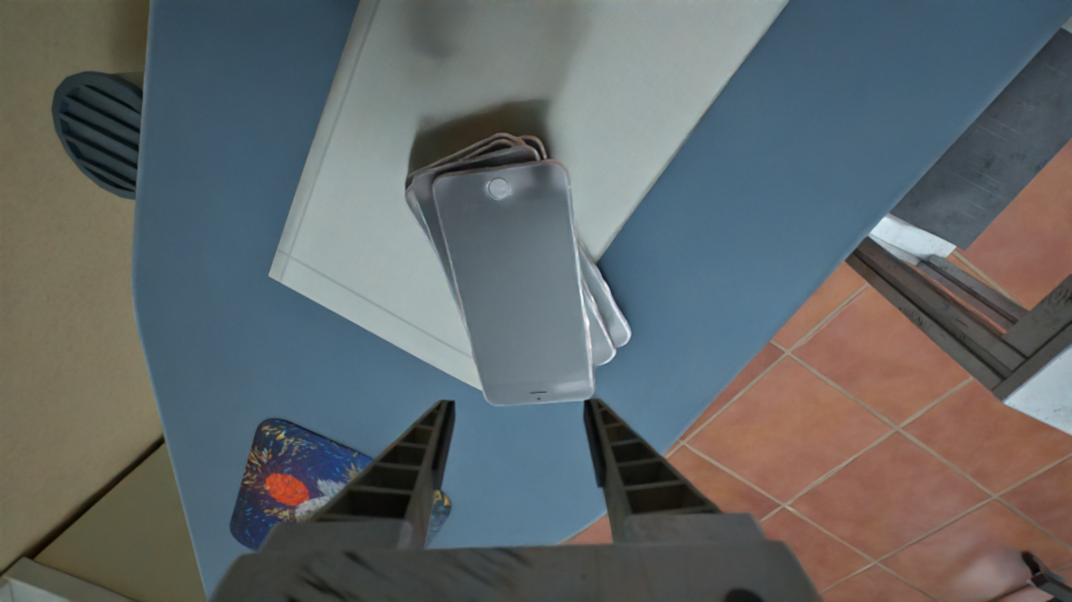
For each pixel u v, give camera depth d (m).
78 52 0.411
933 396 1.324
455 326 0.319
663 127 0.248
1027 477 1.417
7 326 0.474
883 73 0.227
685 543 0.078
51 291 0.503
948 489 1.468
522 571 0.073
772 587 0.071
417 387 0.350
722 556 0.076
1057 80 0.753
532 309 0.256
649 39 0.230
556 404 0.343
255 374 0.363
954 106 0.230
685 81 0.237
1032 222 1.087
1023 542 1.533
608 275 0.292
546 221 0.233
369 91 0.255
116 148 0.350
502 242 0.240
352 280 0.311
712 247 0.276
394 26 0.240
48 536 0.703
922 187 0.848
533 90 0.247
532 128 0.255
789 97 0.236
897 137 0.239
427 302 0.313
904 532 1.571
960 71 0.224
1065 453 1.361
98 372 0.632
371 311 0.321
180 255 0.320
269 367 0.358
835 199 0.256
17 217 0.431
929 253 0.999
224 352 0.356
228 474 0.421
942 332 0.507
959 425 1.358
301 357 0.350
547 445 0.362
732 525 0.096
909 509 1.523
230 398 0.377
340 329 0.334
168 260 0.323
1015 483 1.429
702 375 0.317
